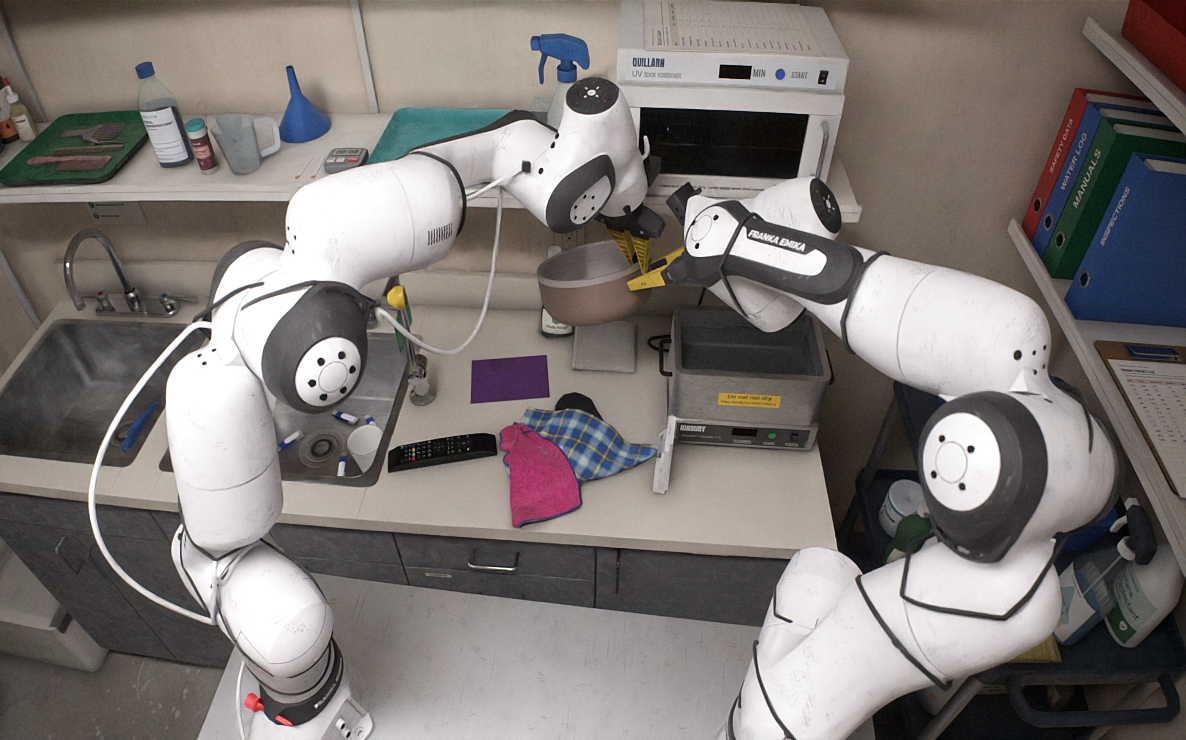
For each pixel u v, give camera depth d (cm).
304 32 132.8
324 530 140.0
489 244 162.4
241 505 70.9
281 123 134.9
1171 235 109.0
